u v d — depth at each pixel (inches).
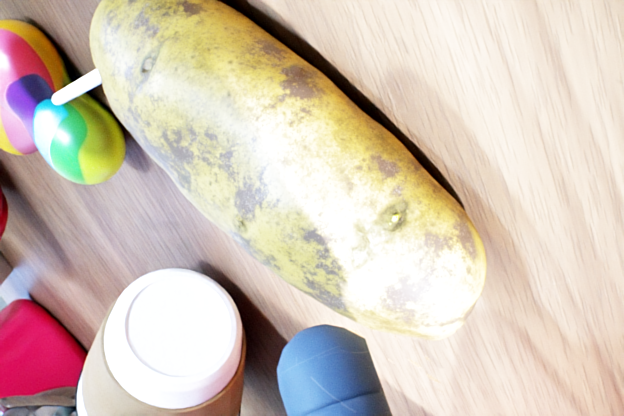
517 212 8.45
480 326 10.40
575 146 7.31
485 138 8.05
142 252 17.86
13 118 14.16
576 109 7.02
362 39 8.33
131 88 8.97
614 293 8.24
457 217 8.49
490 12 6.97
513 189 8.26
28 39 13.30
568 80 6.88
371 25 8.10
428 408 13.10
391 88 8.53
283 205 8.34
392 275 8.30
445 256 8.33
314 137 8.31
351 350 7.95
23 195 21.68
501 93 7.51
